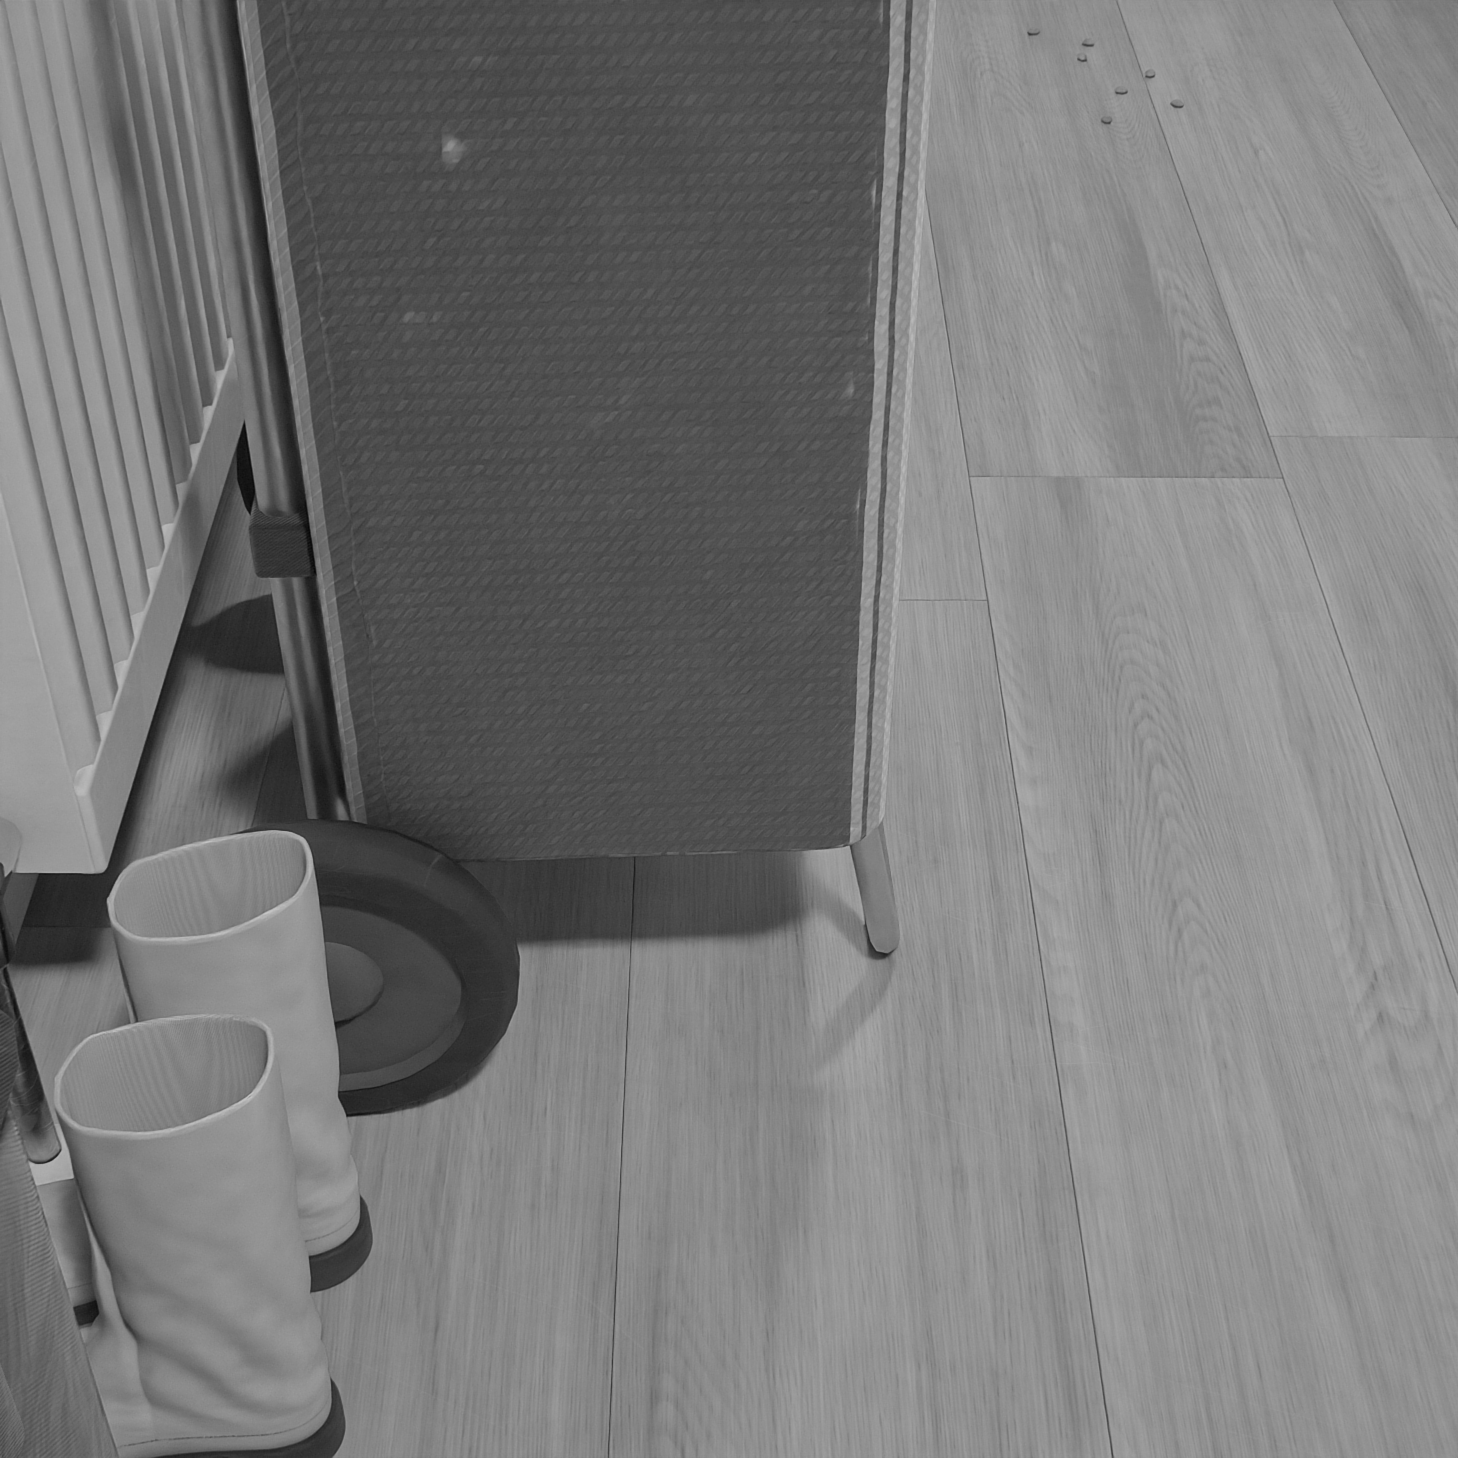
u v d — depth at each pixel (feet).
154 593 3.183
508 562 2.683
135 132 3.119
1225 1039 3.297
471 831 2.961
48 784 2.824
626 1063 3.260
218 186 2.462
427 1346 2.885
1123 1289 2.956
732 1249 3.005
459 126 2.320
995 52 6.024
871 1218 3.046
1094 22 6.188
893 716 3.866
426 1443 2.775
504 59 2.275
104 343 2.967
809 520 2.667
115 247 3.000
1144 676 3.953
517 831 2.965
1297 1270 2.979
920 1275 2.973
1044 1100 3.207
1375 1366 2.862
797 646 2.789
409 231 2.394
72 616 2.789
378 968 3.007
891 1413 2.811
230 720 3.852
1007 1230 3.030
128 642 3.055
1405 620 4.082
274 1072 2.329
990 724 3.851
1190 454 4.503
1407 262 5.131
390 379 2.511
